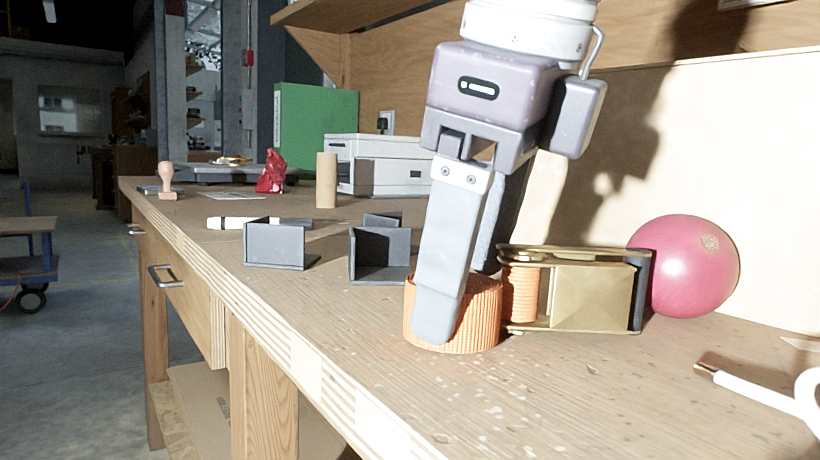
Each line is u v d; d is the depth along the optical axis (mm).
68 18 13101
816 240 348
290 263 471
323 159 952
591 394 251
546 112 243
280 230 467
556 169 519
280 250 470
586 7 223
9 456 1596
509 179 325
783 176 361
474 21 235
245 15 3083
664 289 354
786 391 264
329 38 1818
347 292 409
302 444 1163
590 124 240
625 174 459
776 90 361
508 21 223
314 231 696
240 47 3185
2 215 6292
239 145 3286
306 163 1737
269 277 443
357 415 250
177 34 5650
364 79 1786
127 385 2101
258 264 475
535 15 220
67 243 4824
